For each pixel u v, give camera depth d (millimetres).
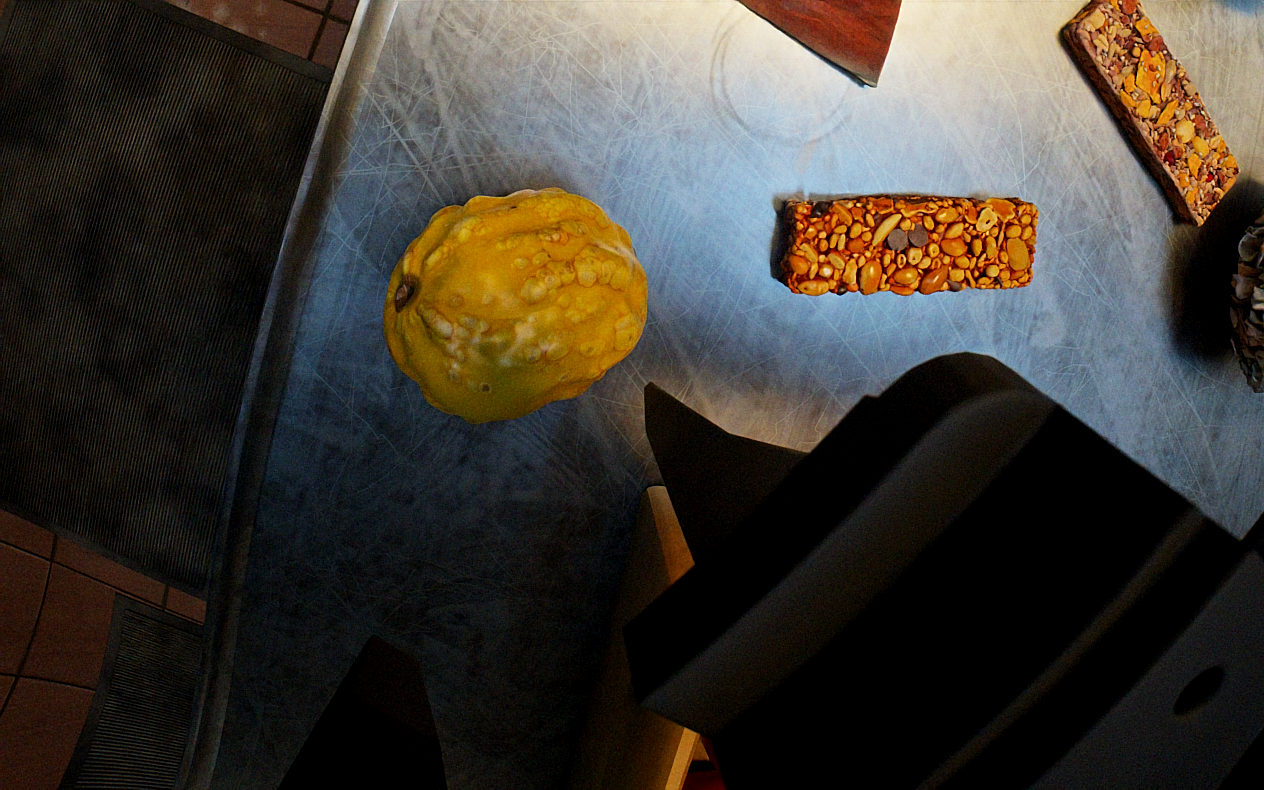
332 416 214
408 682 94
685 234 246
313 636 202
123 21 915
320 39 986
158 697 803
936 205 254
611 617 223
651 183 245
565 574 225
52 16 888
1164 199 292
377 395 218
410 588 213
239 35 956
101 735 777
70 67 890
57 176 871
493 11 238
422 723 88
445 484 220
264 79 957
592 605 226
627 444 235
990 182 273
